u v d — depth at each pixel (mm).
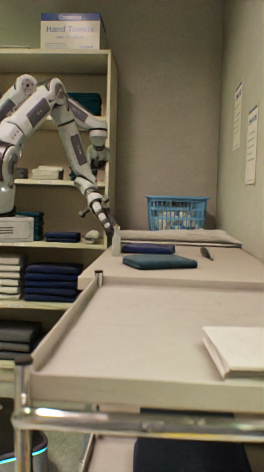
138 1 3049
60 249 3194
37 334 3082
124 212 3153
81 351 669
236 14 2469
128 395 510
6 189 1479
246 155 2050
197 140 3089
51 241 2824
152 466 846
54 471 1946
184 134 3091
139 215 3148
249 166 1972
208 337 702
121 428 432
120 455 1114
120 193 3146
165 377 582
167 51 3060
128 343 711
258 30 1876
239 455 893
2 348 2879
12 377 2858
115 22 3068
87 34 2722
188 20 3038
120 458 1101
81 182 1853
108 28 3073
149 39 3062
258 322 860
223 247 2112
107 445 1157
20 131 1526
